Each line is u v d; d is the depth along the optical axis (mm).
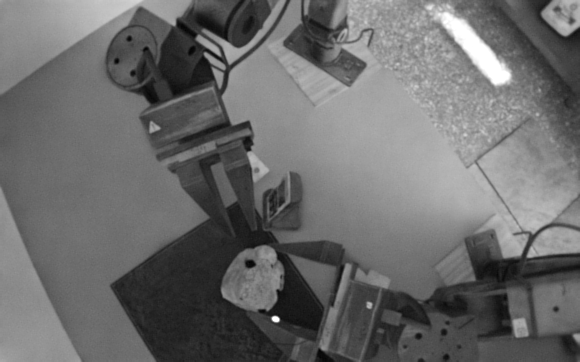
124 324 623
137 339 618
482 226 661
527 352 616
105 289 637
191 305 630
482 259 637
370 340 266
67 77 736
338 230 668
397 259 657
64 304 628
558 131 1518
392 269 653
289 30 762
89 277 641
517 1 1517
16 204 670
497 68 1586
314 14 568
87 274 642
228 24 326
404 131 712
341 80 714
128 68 262
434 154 703
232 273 366
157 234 662
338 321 278
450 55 1594
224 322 625
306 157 698
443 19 1641
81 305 628
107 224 665
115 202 674
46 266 643
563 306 289
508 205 1431
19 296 552
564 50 1461
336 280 369
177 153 326
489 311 323
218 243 656
